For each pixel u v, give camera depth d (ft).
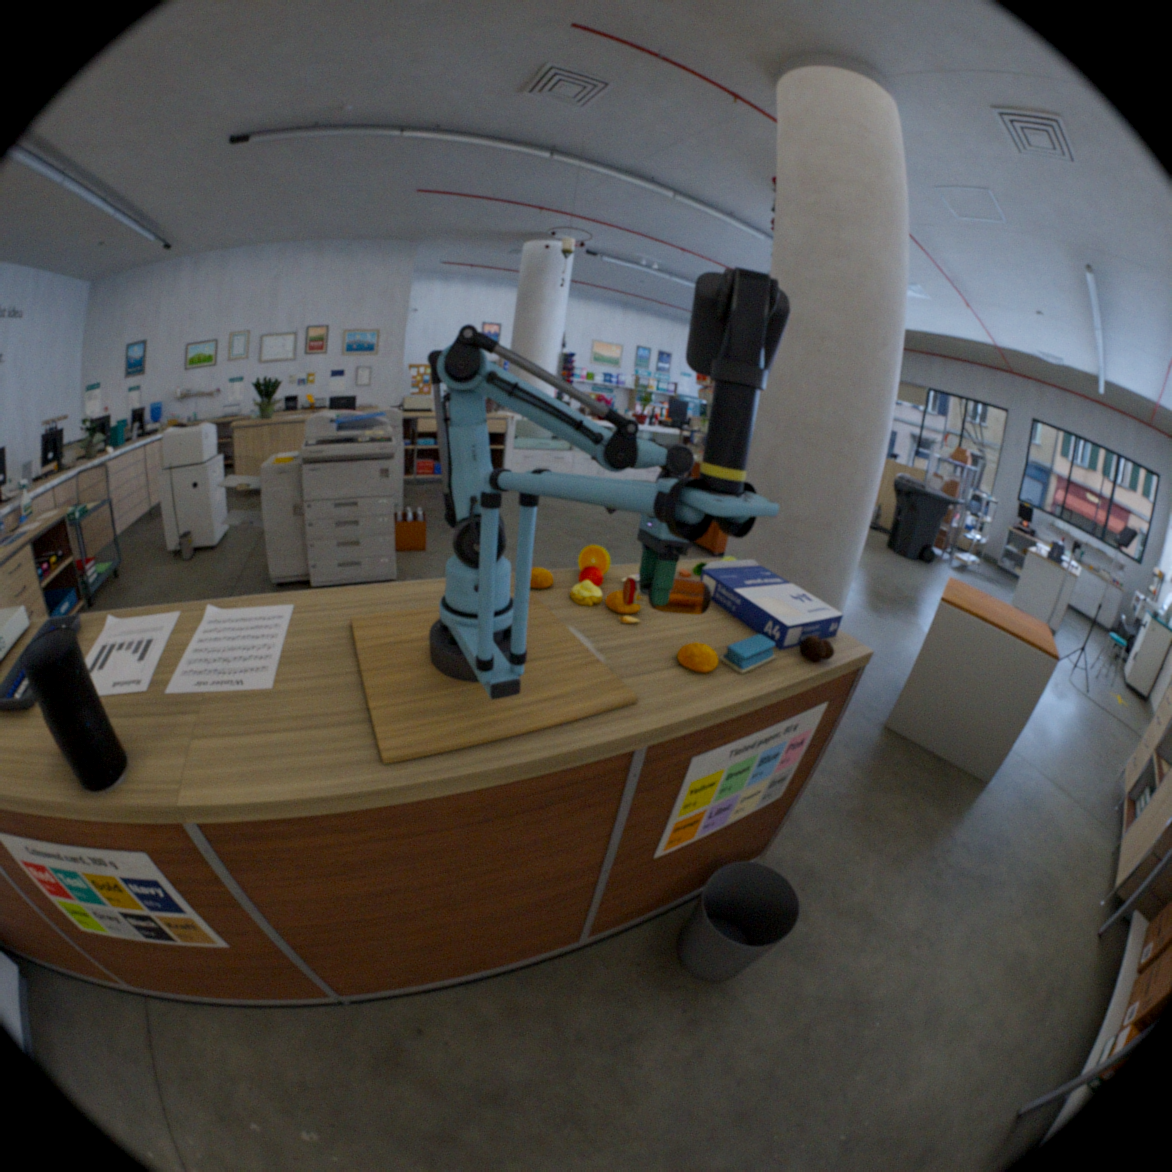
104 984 1.149
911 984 2.628
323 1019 2.233
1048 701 7.702
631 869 2.897
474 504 2.063
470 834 1.996
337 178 11.655
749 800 3.231
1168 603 6.516
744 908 3.616
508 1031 2.577
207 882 1.418
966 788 5.332
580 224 18.891
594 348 38.543
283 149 8.117
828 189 5.290
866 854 4.450
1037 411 18.067
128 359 15.698
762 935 3.325
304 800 1.489
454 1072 2.112
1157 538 10.668
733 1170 1.186
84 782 0.993
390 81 5.950
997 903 3.209
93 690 1.096
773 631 3.109
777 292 0.707
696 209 14.930
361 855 1.759
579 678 2.455
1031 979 1.901
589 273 28.884
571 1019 2.753
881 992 2.658
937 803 5.124
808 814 5.156
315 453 7.963
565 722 2.175
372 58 4.666
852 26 2.163
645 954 3.427
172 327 16.626
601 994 3.011
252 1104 1.108
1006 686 5.103
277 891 1.628
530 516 1.649
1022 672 4.860
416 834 1.846
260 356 20.520
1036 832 4.090
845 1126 1.321
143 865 1.200
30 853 0.764
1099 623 14.709
